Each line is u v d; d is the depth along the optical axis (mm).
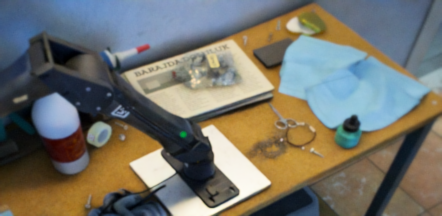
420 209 2131
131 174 1159
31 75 768
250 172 1141
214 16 1345
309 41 1392
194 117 1226
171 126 952
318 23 1403
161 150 1164
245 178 1132
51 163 1177
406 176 2223
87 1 1118
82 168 1157
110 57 1134
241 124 1237
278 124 1236
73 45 819
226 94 1244
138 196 1101
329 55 1363
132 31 1244
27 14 1069
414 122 1237
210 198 1100
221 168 1148
